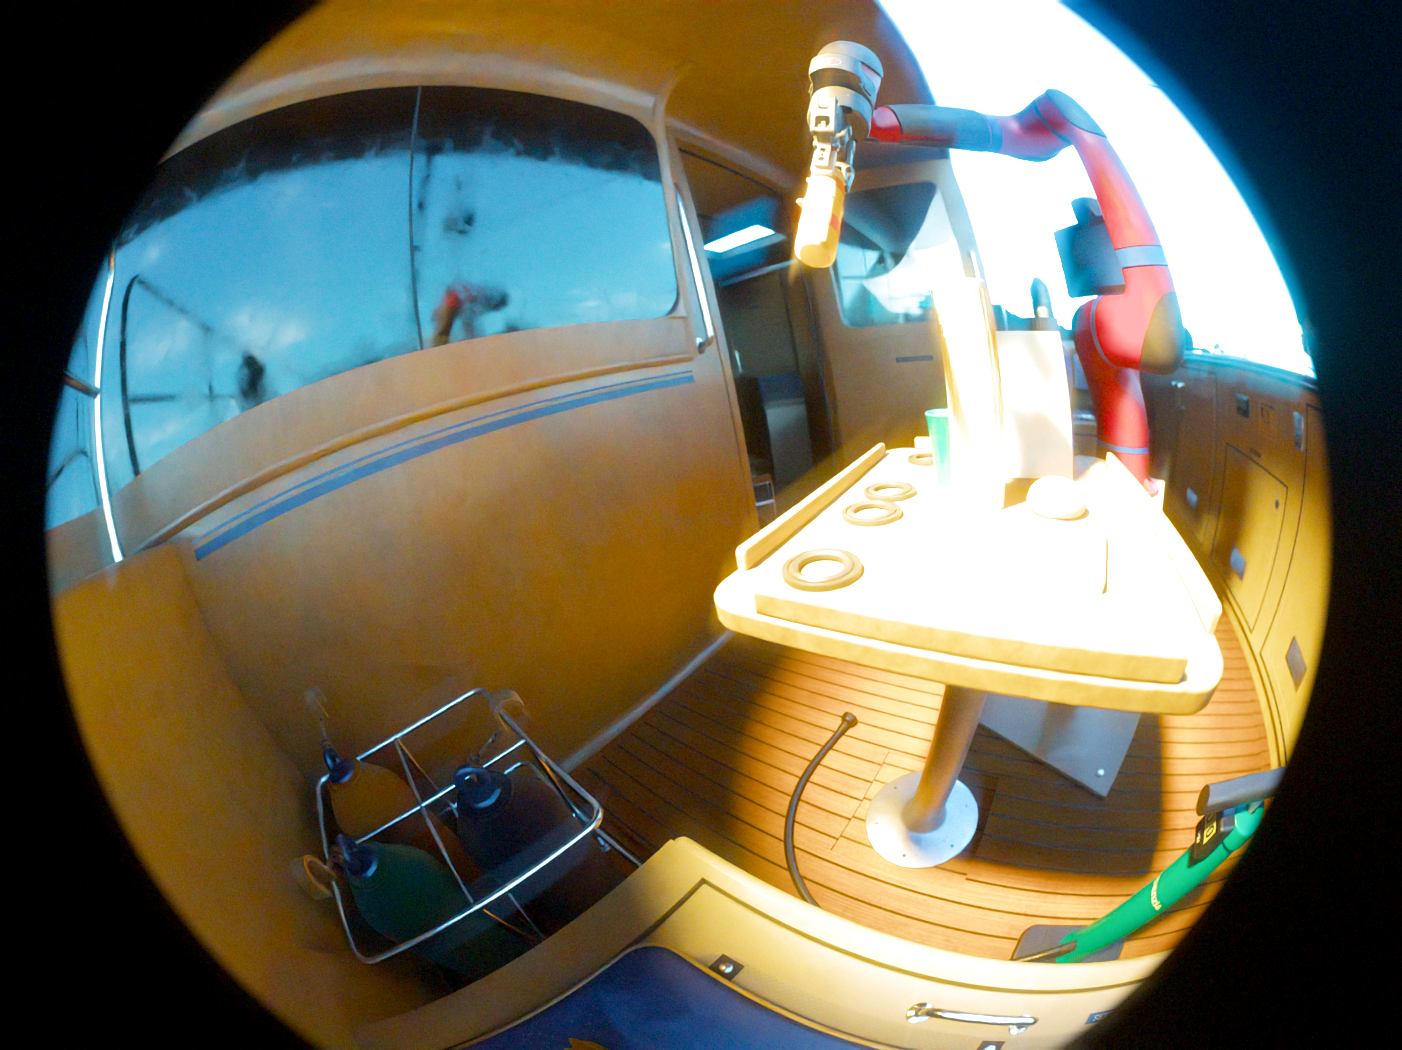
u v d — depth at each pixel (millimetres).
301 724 487
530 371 829
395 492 659
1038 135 241
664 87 759
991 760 665
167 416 234
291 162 244
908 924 396
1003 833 483
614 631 1093
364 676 611
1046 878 328
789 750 911
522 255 737
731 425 1392
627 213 904
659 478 1170
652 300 1045
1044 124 205
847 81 232
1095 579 195
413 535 694
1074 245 412
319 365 485
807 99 889
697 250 1188
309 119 205
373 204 445
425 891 295
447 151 503
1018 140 284
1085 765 493
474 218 622
